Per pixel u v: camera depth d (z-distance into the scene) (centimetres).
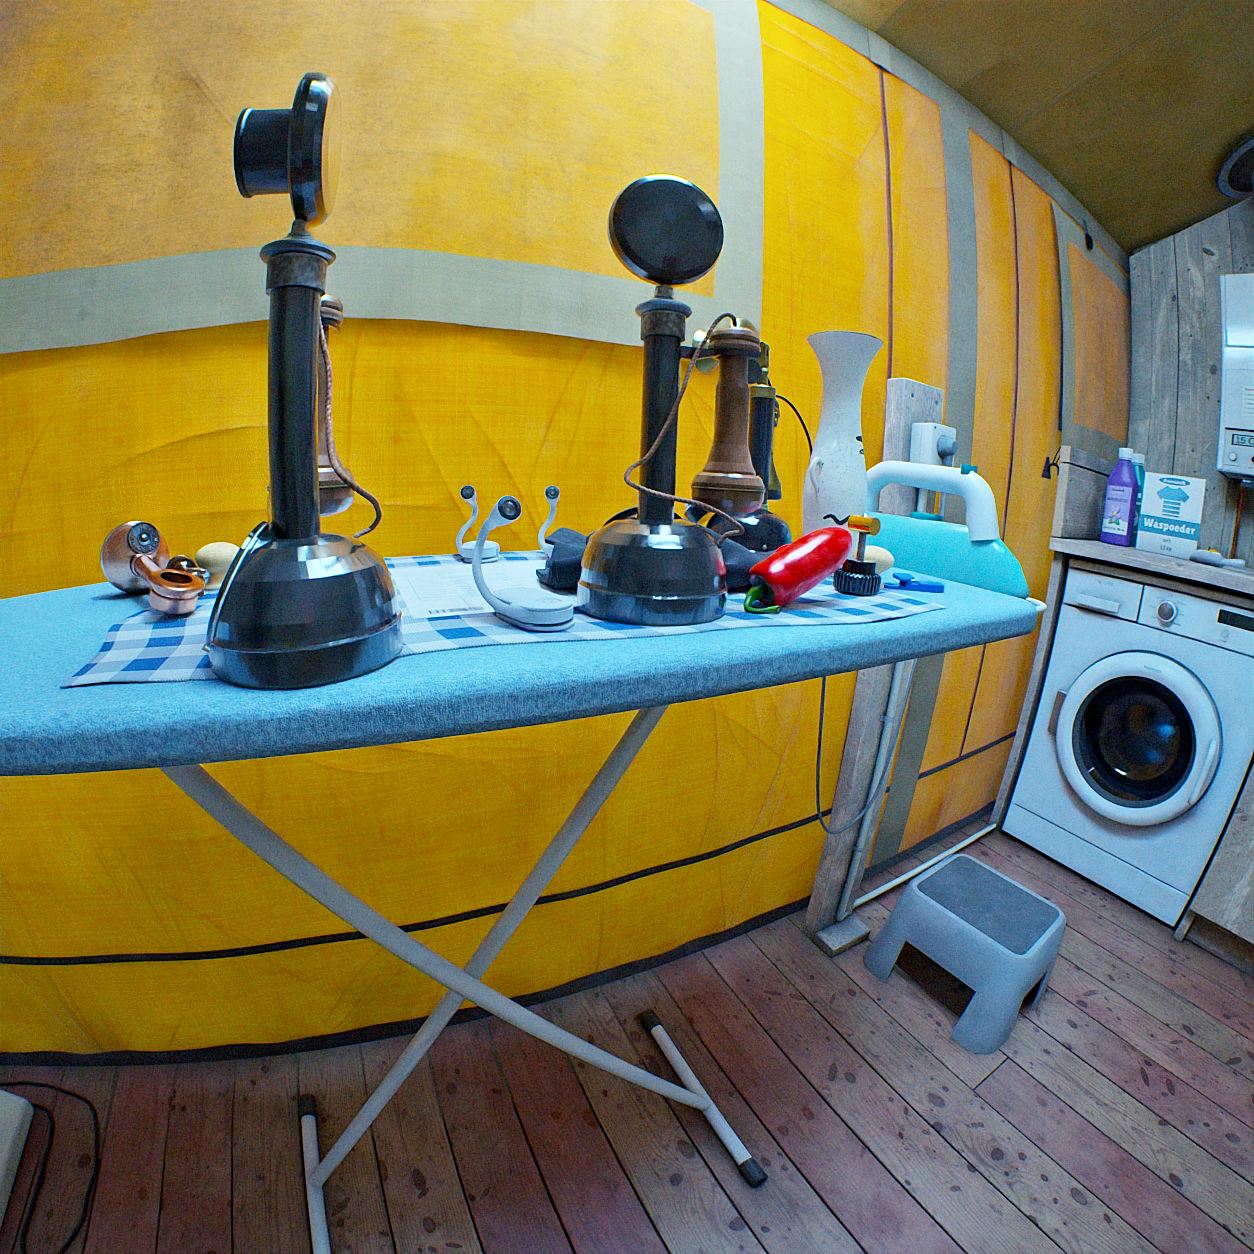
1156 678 100.1
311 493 23.1
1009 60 72.4
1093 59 65.1
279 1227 45.5
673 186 28.8
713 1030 89.8
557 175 59.9
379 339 59.2
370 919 40.5
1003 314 104.6
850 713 109.6
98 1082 56.8
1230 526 115.2
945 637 37.5
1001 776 154.4
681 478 80.7
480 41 50.2
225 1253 39.2
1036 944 77.9
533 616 30.0
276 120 16.6
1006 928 83.1
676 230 29.6
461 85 51.4
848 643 33.0
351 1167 57.9
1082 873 119.1
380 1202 53.4
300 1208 49.3
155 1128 53.5
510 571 48.1
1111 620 113.6
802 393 85.9
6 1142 37.6
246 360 53.2
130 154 38.6
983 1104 66.6
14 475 43.4
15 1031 51.8
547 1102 74.5
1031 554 129.6
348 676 22.6
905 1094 72.0
